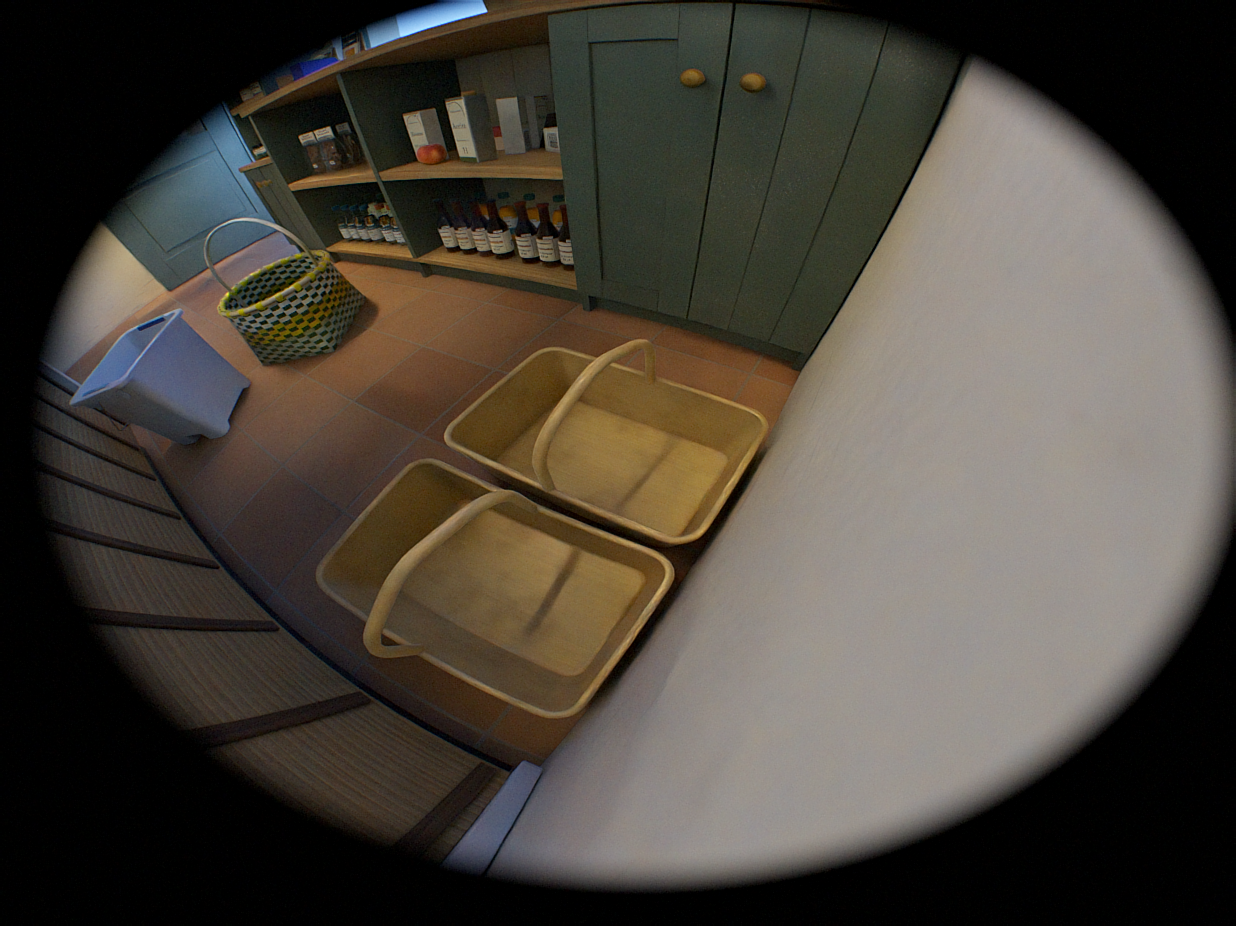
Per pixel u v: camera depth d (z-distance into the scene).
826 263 0.561
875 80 0.249
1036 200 0.072
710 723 0.106
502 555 0.592
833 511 0.156
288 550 0.572
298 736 0.204
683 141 0.444
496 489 0.492
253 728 0.173
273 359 0.859
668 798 0.077
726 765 0.073
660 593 0.415
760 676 0.106
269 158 0.740
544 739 0.413
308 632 0.482
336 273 0.849
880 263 0.386
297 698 0.266
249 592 0.495
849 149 0.362
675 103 0.382
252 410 0.777
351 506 0.638
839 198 0.442
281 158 0.750
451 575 0.566
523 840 0.132
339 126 0.764
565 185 0.603
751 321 0.765
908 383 0.147
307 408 0.781
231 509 0.610
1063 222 0.059
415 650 0.343
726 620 0.196
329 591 0.390
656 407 0.682
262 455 0.697
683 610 0.363
